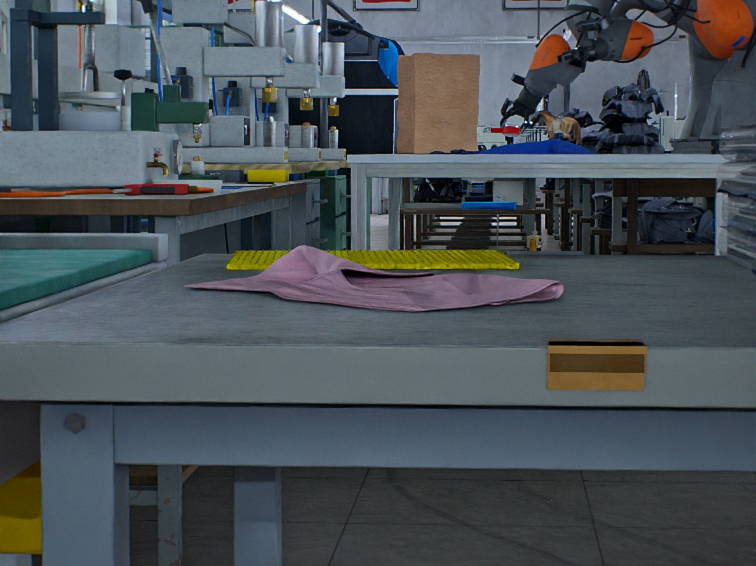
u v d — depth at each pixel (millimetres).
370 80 8852
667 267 1493
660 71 23633
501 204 11905
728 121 5389
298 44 6537
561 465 933
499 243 13489
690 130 6054
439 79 6310
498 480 4542
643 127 7904
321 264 1262
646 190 7359
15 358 906
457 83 6337
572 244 13450
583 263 1546
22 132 3706
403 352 892
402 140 6416
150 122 4912
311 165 6354
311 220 6206
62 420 948
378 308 1091
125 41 6544
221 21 5614
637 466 930
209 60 5494
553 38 5905
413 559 3662
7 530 1532
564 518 4072
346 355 894
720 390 882
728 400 882
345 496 4331
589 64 23692
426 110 6303
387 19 23835
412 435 937
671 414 927
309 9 23898
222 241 5887
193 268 1480
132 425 947
